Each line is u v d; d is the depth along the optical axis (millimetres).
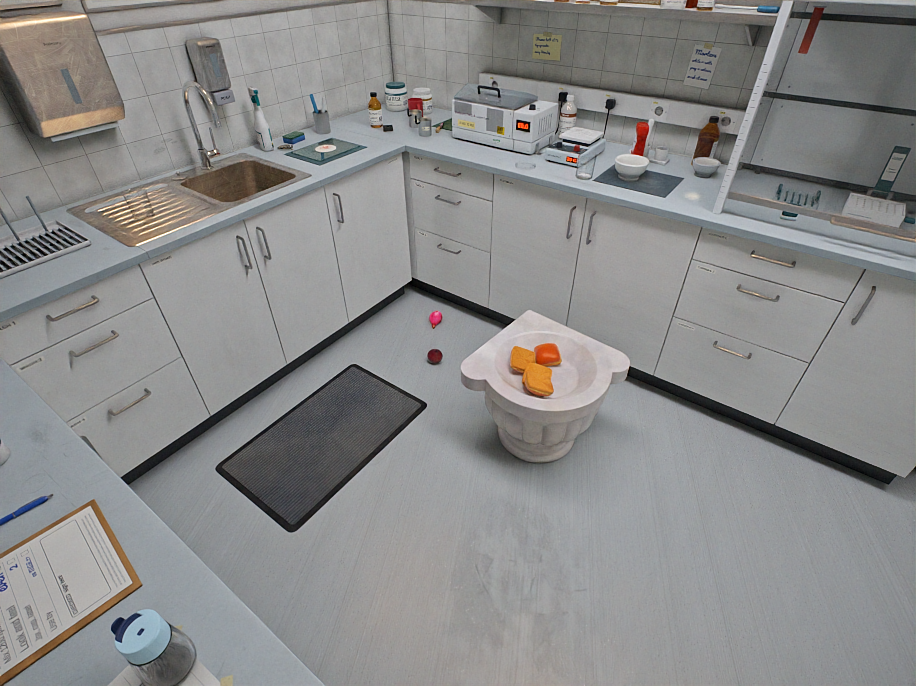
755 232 1691
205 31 2079
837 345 1740
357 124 2685
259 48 2287
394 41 2869
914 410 1701
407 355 2579
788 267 1672
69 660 704
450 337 2692
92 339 1606
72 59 1665
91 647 717
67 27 1625
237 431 2193
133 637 618
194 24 2036
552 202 2121
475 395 2352
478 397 2342
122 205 1908
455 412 2269
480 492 1943
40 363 1510
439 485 1970
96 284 1555
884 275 1554
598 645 1523
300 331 2340
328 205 2196
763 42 1897
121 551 823
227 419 2248
